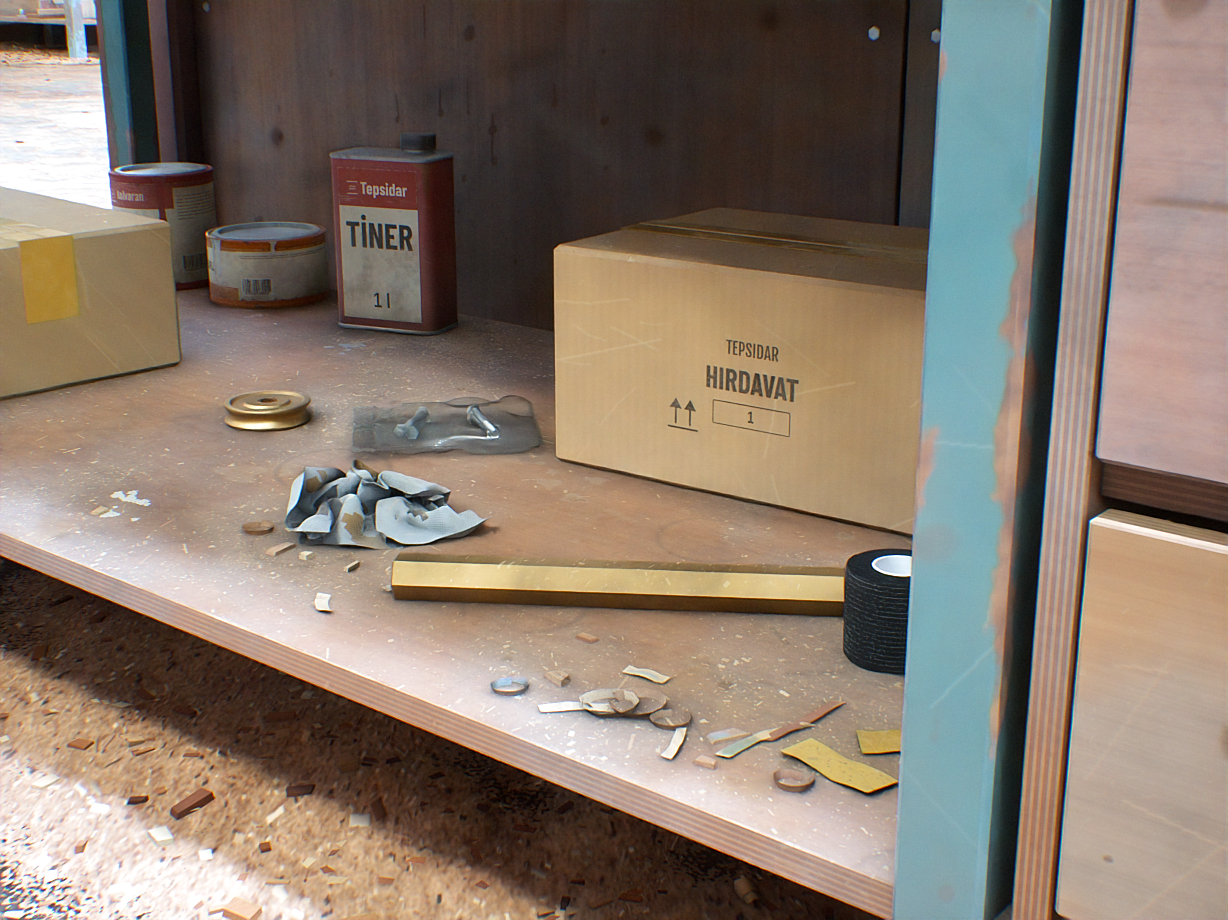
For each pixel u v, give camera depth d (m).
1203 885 0.583
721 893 1.010
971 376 0.595
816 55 1.459
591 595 0.953
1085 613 0.588
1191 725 0.572
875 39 1.418
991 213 0.575
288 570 1.018
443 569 0.961
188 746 1.178
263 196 1.987
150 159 1.975
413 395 1.407
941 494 0.614
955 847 0.647
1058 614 0.600
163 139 2.035
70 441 1.279
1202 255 0.532
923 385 0.610
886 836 0.716
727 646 0.908
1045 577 0.600
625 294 1.154
